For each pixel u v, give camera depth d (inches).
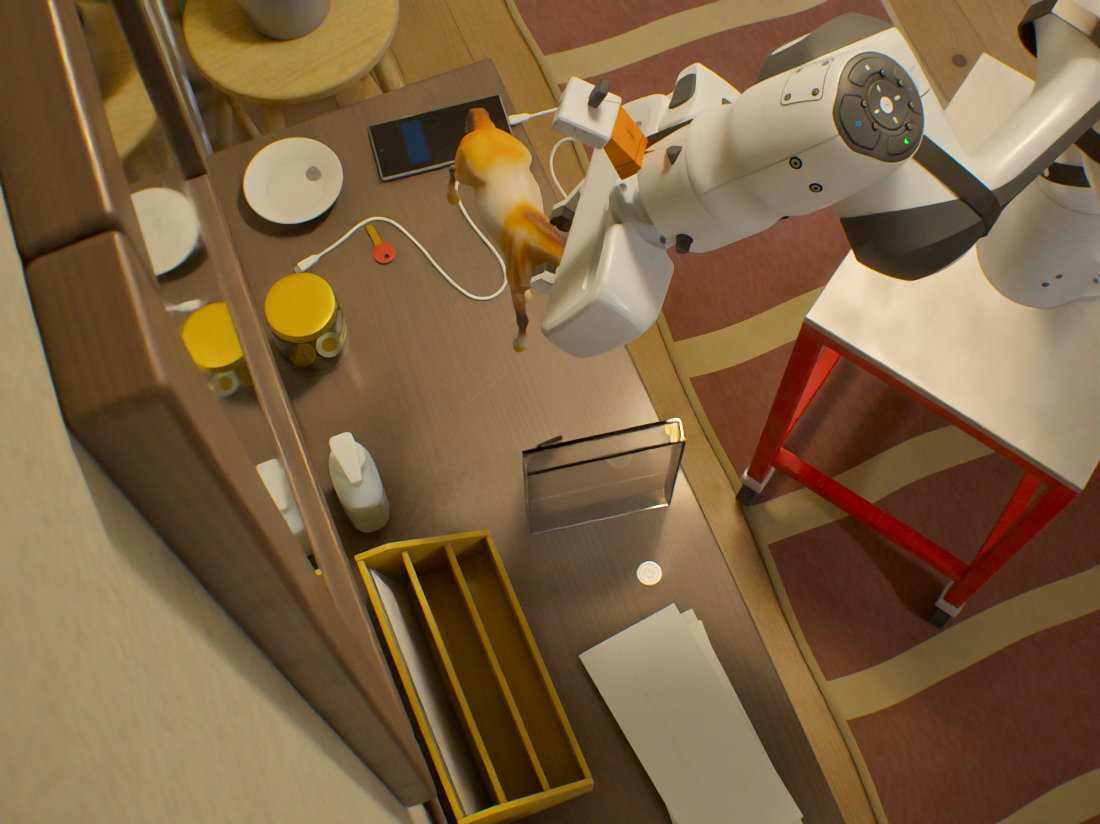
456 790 49.43
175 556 15.69
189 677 13.54
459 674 55.00
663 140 37.50
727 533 90.08
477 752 53.89
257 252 61.99
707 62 102.77
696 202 36.64
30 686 7.98
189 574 16.24
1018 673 86.49
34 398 11.18
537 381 59.78
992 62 72.06
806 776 53.81
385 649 55.66
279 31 80.87
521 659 55.22
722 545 89.80
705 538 57.32
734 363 94.00
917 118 34.26
